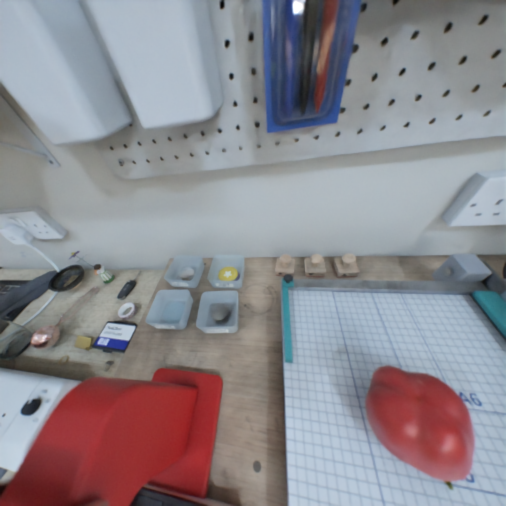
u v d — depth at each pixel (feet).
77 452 0.406
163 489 0.740
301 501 0.609
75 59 0.592
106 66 0.703
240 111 0.786
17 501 0.371
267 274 1.432
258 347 1.095
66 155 1.131
